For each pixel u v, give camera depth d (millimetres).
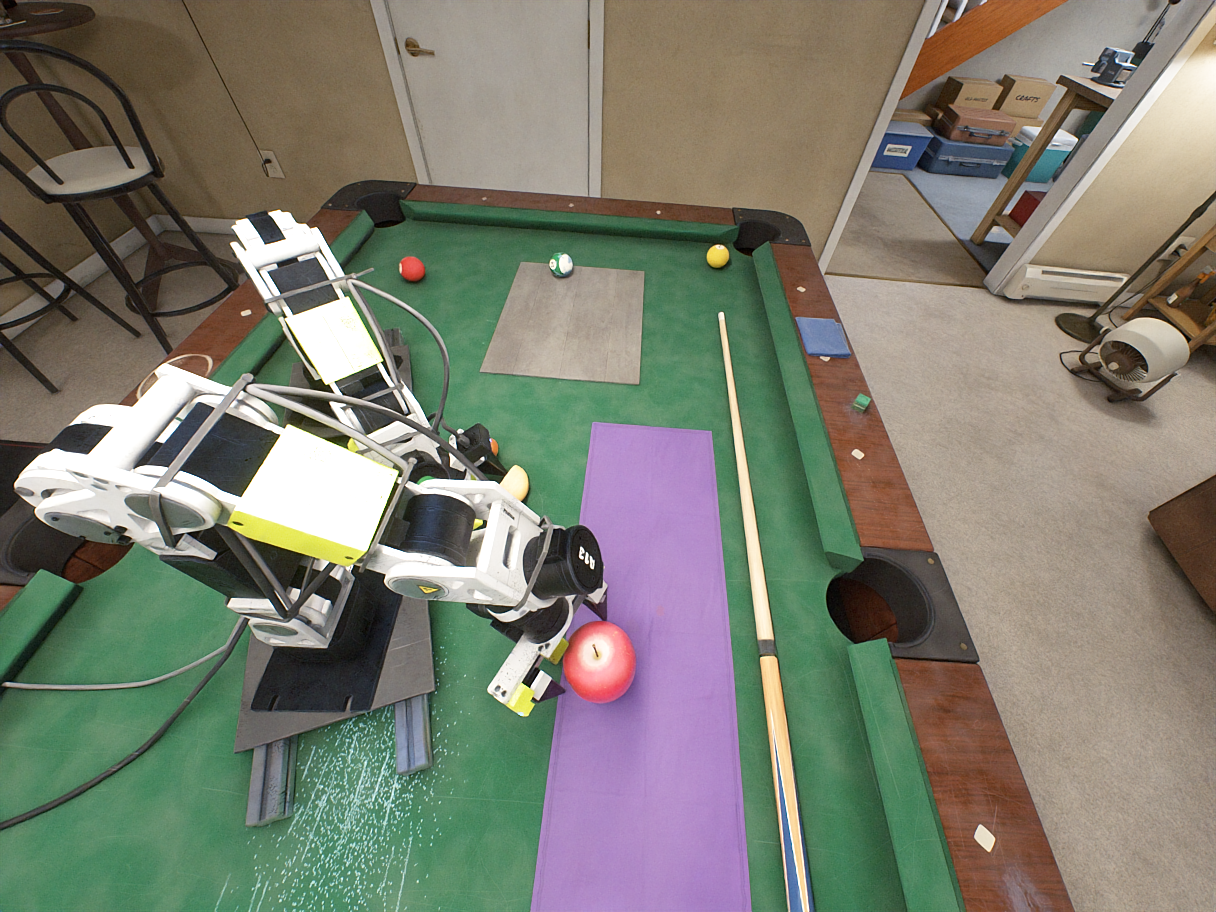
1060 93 3968
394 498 319
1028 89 3727
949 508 1676
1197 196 2169
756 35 1830
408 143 2203
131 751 491
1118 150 2048
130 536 278
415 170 2299
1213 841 1086
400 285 1069
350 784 486
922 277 2717
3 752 482
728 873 456
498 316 1013
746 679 573
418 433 538
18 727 497
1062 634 1399
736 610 628
